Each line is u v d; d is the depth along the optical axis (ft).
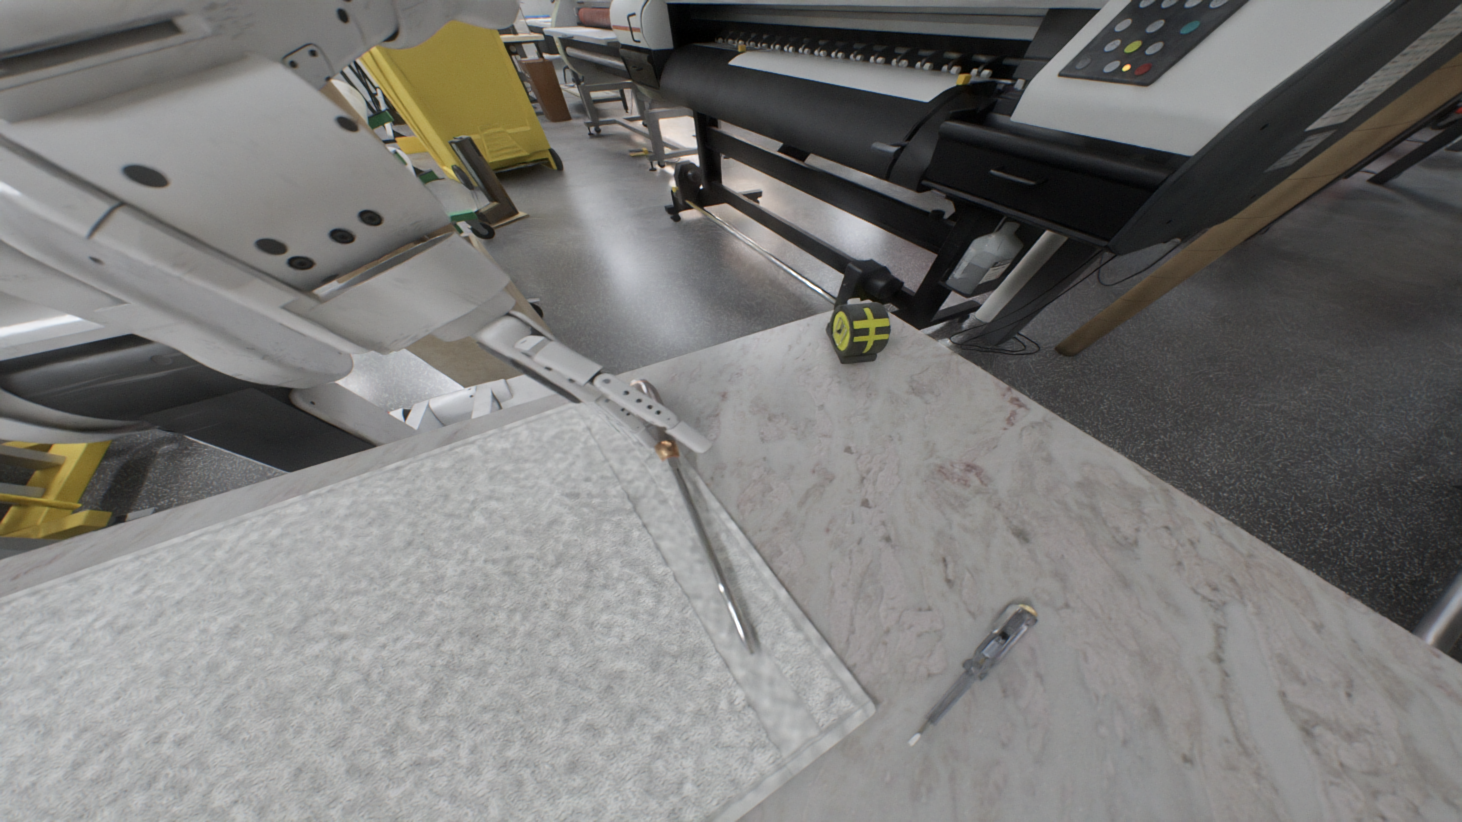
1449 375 4.532
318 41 0.526
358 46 0.575
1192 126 1.640
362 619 0.866
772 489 1.088
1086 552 0.954
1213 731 0.723
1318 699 0.753
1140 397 4.368
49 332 0.926
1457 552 3.141
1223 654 0.806
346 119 0.426
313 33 0.516
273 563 0.956
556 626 0.851
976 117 2.600
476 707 0.756
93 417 1.102
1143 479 1.092
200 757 0.712
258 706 0.762
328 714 0.752
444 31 7.198
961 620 0.856
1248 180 2.110
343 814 0.659
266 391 1.291
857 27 3.702
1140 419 4.148
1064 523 1.007
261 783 0.687
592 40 8.203
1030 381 4.571
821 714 0.740
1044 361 4.810
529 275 6.490
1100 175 1.955
